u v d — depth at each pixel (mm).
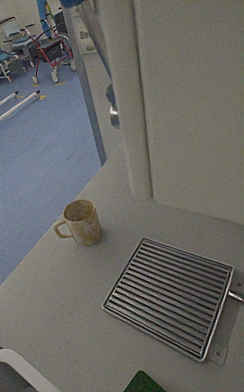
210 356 422
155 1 89
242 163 110
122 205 734
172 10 88
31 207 2293
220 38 85
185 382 408
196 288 495
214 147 113
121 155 911
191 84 101
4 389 557
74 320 533
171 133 120
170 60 99
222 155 113
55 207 2203
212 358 419
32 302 590
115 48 108
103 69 1161
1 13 5769
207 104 102
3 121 4021
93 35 158
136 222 675
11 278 656
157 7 90
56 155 2820
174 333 454
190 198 140
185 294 493
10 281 651
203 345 424
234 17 80
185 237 601
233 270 499
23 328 551
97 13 1006
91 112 1370
